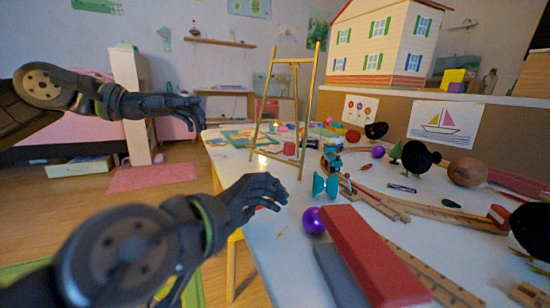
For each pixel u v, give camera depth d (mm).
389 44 876
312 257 277
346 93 1093
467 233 340
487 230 343
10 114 280
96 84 317
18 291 96
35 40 2018
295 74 515
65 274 104
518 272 270
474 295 227
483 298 234
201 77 2744
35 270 103
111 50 1544
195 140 2736
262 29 2868
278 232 320
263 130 983
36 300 99
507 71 1806
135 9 2249
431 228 347
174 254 145
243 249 1010
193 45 2581
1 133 280
